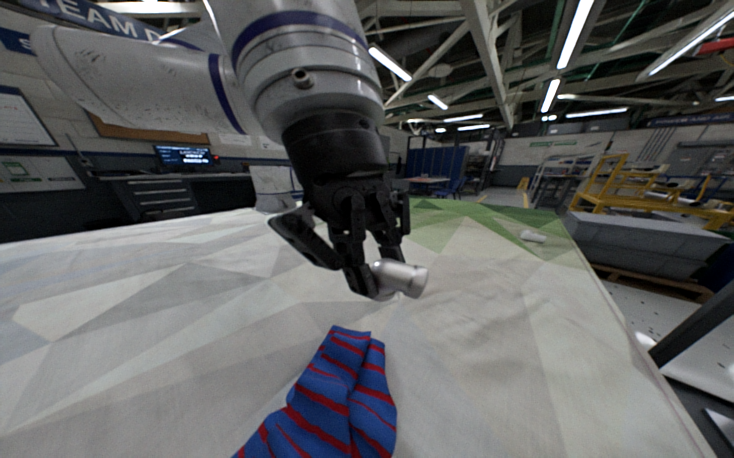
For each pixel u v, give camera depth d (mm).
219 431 158
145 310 288
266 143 3047
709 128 4828
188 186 2002
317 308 295
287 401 167
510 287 352
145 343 235
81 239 555
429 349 231
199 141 2412
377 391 183
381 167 127
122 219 2122
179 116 188
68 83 150
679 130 5095
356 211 126
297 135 111
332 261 114
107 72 152
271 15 88
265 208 871
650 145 5392
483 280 373
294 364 212
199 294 325
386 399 176
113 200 2036
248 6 89
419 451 148
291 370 206
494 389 190
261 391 186
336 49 95
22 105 1533
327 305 302
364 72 105
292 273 391
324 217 133
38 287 339
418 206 1071
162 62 161
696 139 4978
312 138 108
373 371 197
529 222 777
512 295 330
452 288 348
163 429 159
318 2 92
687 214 3147
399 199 182
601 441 154
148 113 180
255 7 88
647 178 2638
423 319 276
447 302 312
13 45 1456
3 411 169
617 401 181
